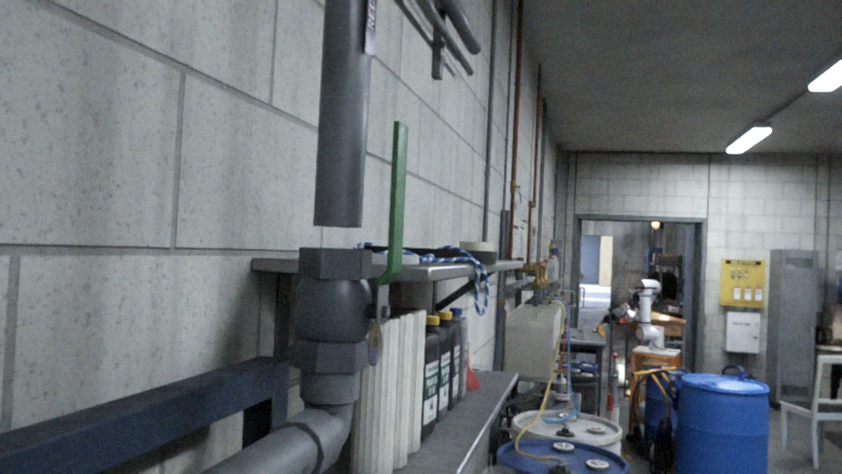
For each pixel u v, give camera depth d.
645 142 7.483
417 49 1.642
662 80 4.863
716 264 7.836
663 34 3.867
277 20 0.916
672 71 4.617
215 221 0.785
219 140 0.786
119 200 0.622
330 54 0.621
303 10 0.996
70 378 0.570
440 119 1.921
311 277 0.610
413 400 1.135
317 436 0.553
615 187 8.162
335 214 0.614
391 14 1.423
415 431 1.140
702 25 3.684
